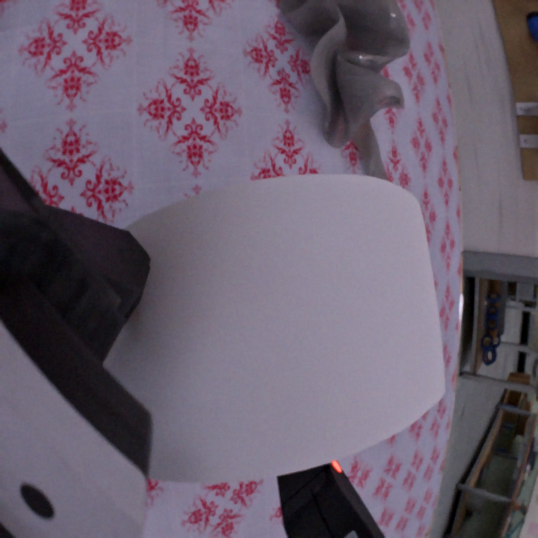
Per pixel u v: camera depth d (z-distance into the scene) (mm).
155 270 89
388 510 481
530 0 416
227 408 79
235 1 264
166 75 234
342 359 81
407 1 451
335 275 84
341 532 89
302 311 82
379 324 85
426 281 101
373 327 85
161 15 226
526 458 2752
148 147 231
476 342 2435
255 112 283
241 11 268
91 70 200
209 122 258
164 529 250
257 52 280
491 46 583
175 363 84
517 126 575
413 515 561
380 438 81
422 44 477
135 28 216
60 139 193
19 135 174
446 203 527
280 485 109
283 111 300
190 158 251
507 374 4637
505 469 3682
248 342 81
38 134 183
